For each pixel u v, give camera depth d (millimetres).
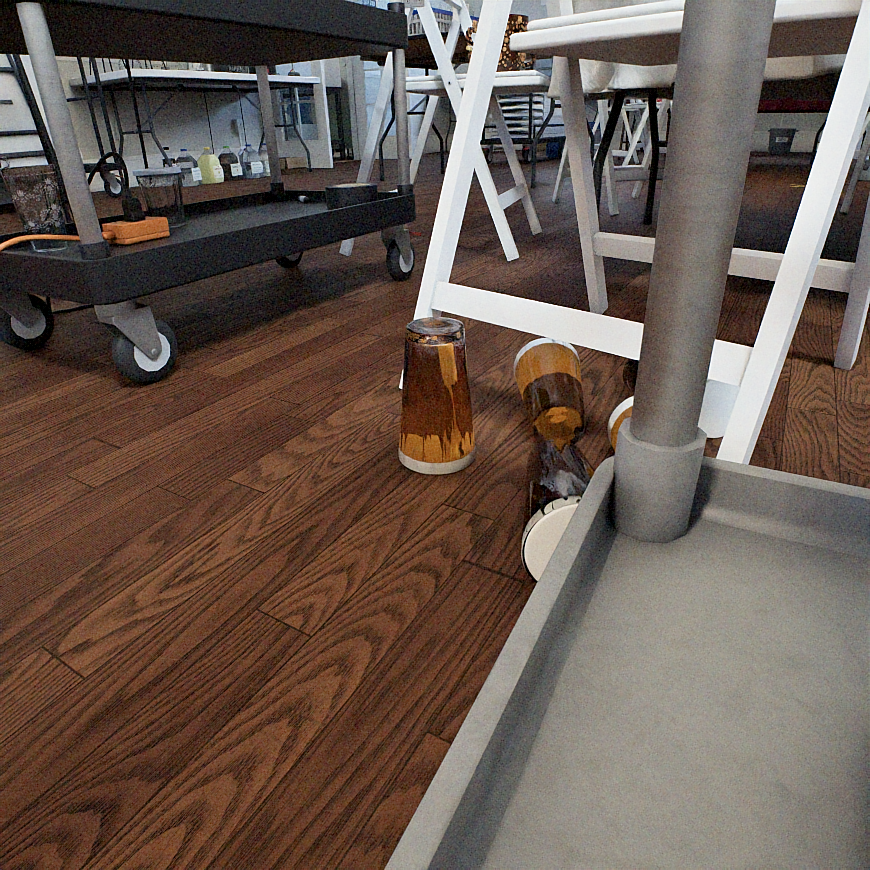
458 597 458
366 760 340
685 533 249
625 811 150
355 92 6435
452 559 498
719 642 198
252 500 586
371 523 546
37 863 291
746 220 2080
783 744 164
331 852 295
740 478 249
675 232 195
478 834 145
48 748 349
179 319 1164
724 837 143
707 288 198
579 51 722
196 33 868
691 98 176
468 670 396
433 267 754
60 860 292
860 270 733
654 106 1756
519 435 690
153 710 373
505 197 1585
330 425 727
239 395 818
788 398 757
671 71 1031
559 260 1539
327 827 307
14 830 305
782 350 495
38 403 817
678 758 162
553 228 2000
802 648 194
